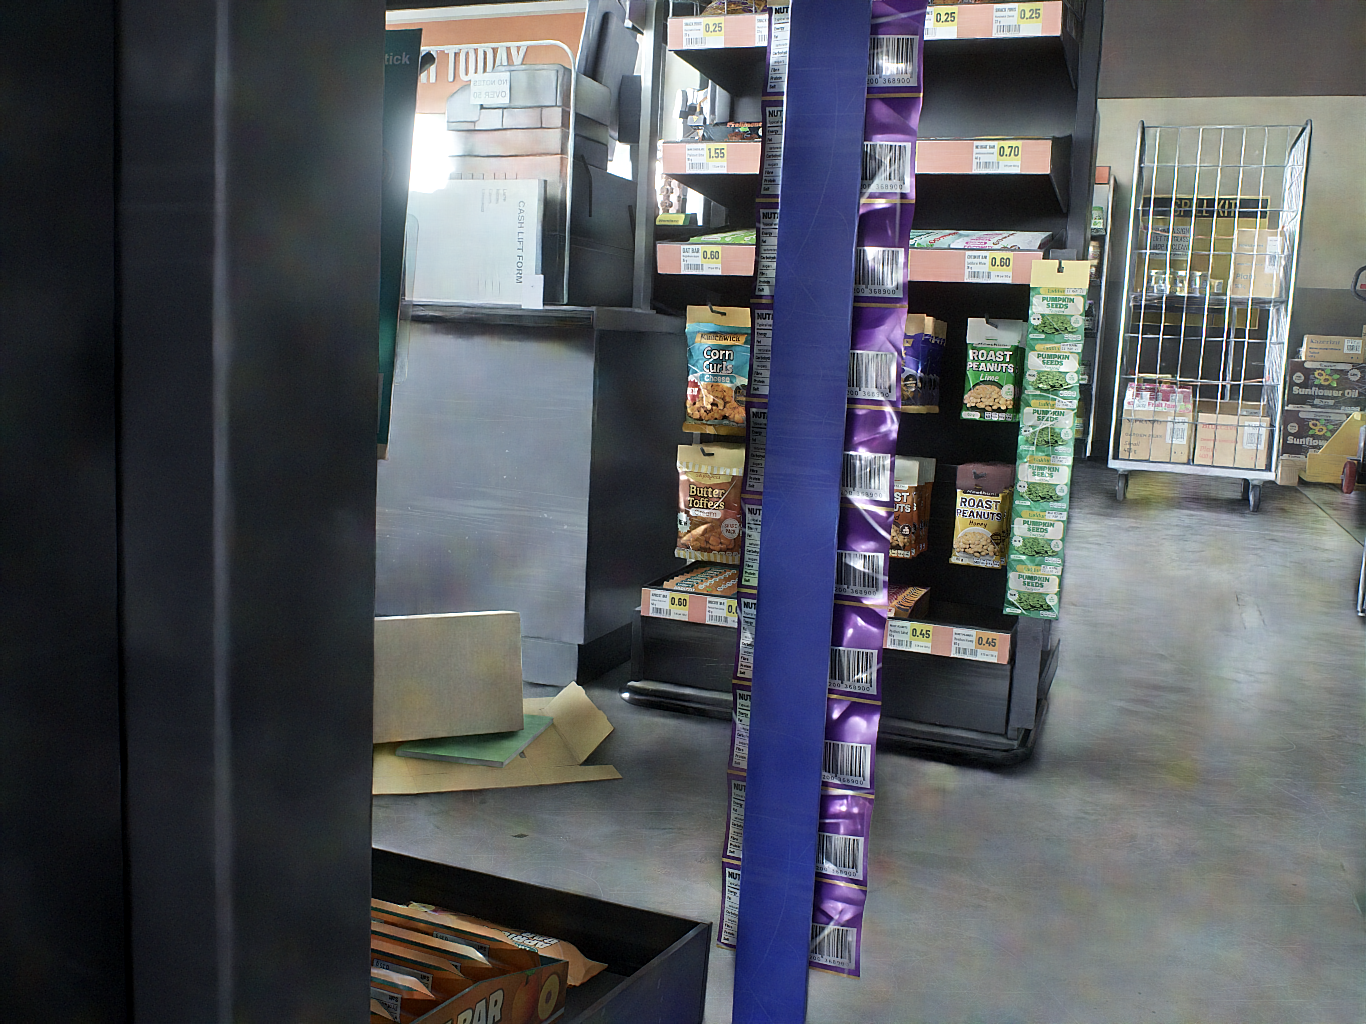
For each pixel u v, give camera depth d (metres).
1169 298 5.929
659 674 2.100
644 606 2.066
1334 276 7.842
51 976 0.202
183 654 0.207
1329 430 6.915
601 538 2.196
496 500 2.199
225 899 0.211
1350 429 6.723
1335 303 7.856
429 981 0.475
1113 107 8.217
